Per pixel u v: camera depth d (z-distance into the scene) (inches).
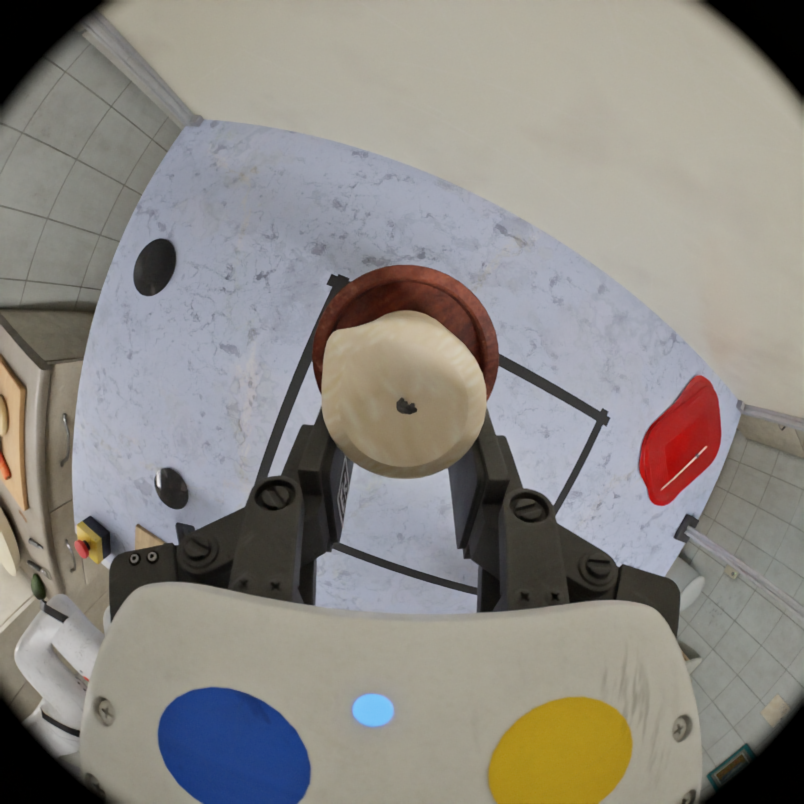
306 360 17.83
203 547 2.34
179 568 2.27
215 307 17.11
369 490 19.07
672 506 20.74
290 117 13.93
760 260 6.97
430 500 19.34
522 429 18.99
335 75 9.52
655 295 16.29
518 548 2.41
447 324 5.18
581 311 18.14
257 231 16.59
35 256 19.30
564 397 18.84
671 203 8.67
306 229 16.77
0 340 14.70
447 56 7.04
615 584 2.37
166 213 15.86
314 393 18.13
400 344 2.96
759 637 24.66
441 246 17.28
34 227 16.80
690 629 45.57
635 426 19.42
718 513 55.71
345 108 12.18
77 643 7.68
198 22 4.75
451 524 19.65
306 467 2.93
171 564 2.23
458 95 9.14
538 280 17.78
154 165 32.67
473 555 3.19
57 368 18.72
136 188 32.15
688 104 3.89
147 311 16.79
